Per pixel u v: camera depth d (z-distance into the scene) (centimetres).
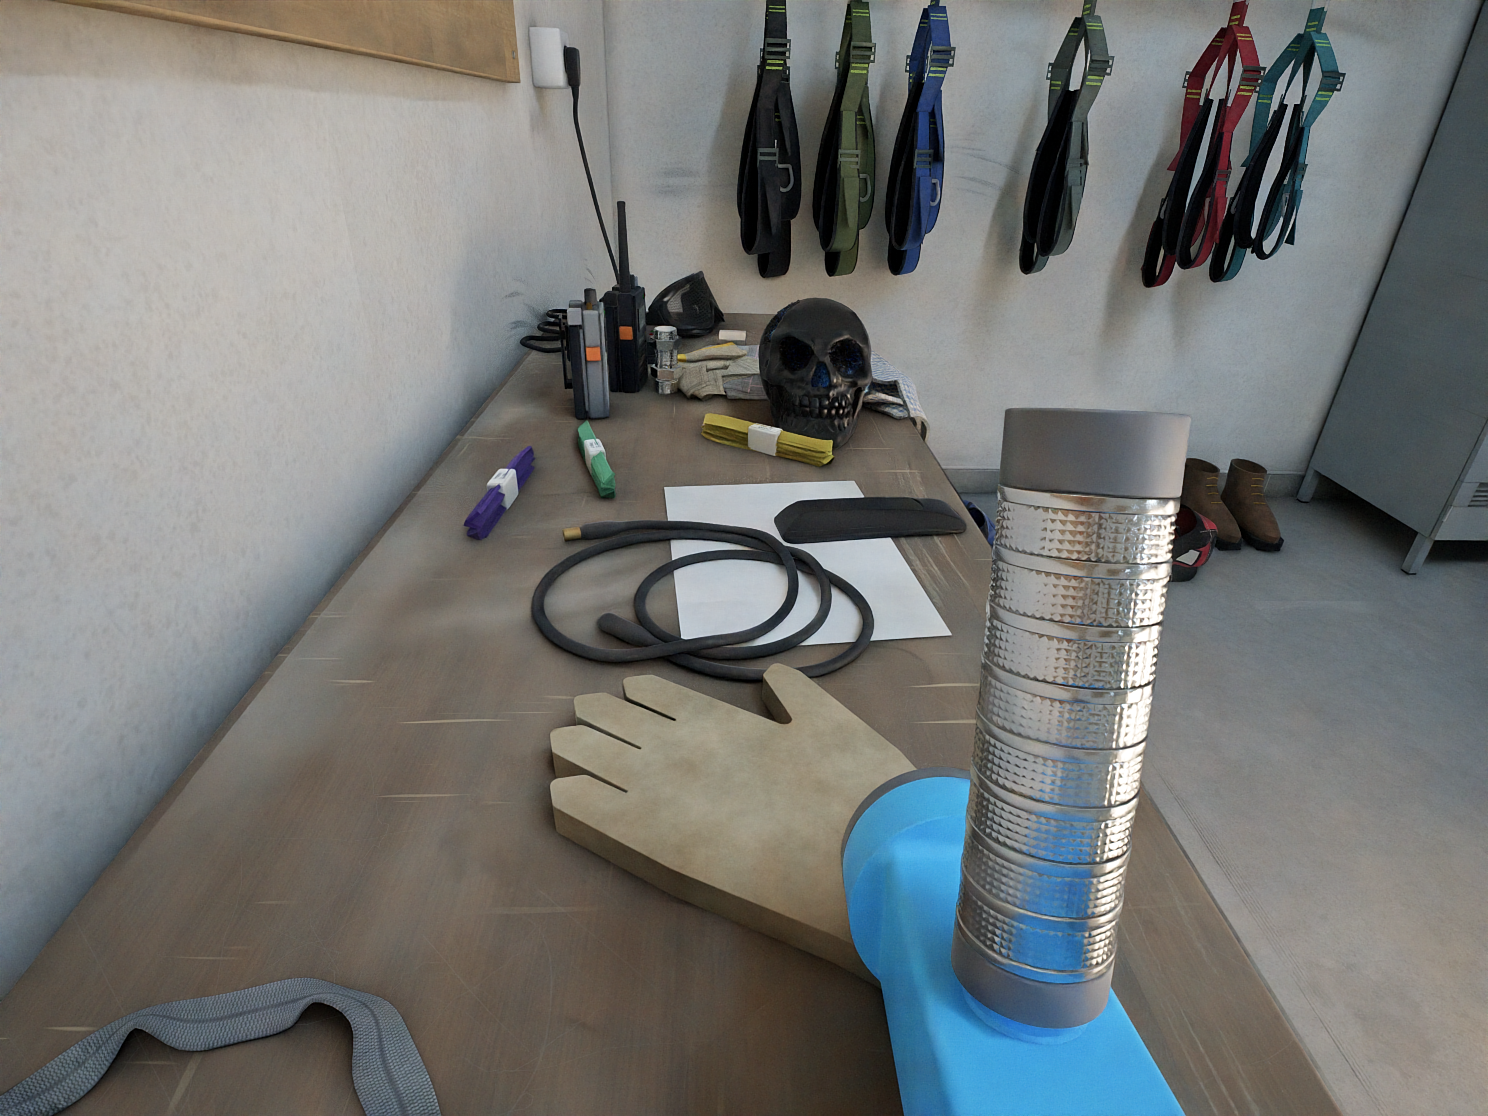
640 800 33.7
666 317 108.6
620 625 46.1
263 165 45.9
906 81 190.6
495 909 30.6
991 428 237.5
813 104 192.3
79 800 32.6
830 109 174.4
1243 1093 25.2
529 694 42.2
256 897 30.6
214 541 42.0
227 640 43.1
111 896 30.3
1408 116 198.1
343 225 56.2
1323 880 120.4
